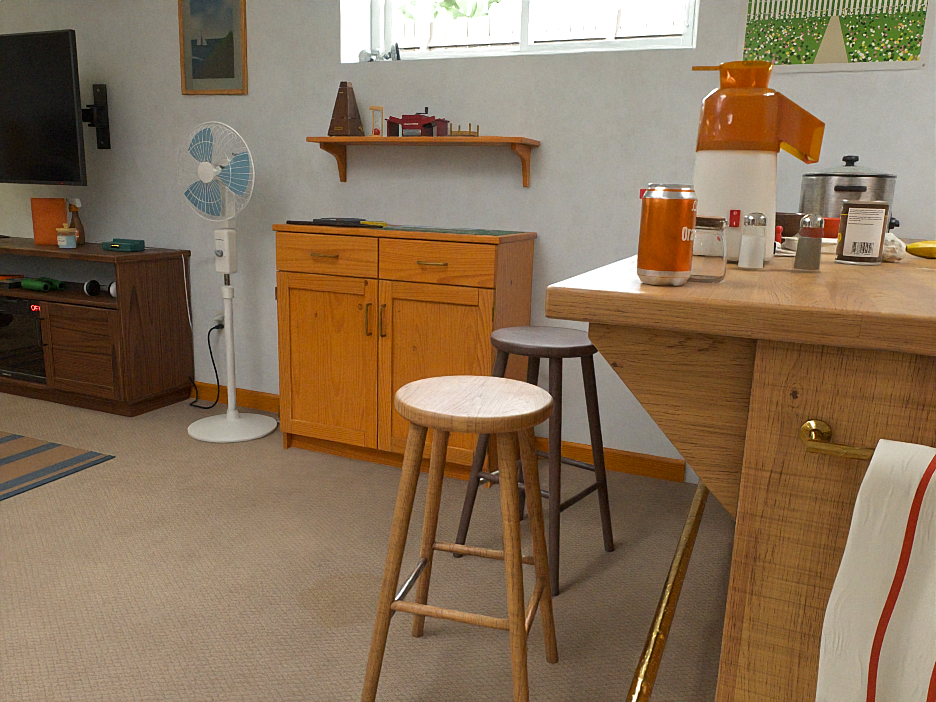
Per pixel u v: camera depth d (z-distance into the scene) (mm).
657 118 2587
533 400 1418
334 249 2715
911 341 739
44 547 2147
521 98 2763
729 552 2245
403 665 1666
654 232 894
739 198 1230
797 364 803
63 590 1926
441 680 1619
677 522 2440
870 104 2330
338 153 3043
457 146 2898
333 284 2745
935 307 793
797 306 777
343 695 1562
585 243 2769
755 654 881
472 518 2423
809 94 2391
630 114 2620
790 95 2413
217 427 3138
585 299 862
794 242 1615
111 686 1567
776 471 833
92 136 3635
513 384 1531
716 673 1672
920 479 711
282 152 3220
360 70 3001
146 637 1739
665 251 892
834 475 809
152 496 2516
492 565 2123
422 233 2562
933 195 2309
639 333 909
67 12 3551
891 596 744
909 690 754
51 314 3344
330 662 1669
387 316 2679
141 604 1874
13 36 3225
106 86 3541
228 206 3024
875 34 2289
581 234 2769
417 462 1394
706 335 878
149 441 3046
